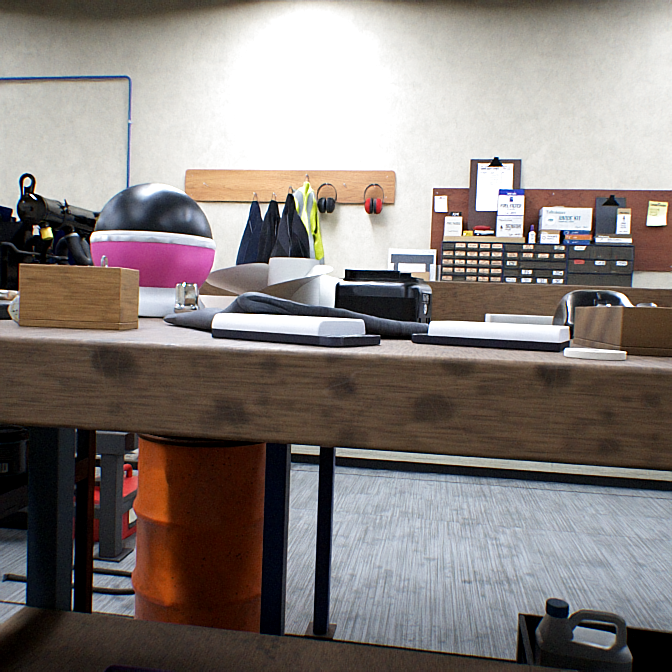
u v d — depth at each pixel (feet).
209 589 5.062
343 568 7.495
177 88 14.302
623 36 12.871
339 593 6.840
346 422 0.875
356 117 13.730
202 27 14.165
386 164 13.671
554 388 0.832
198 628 3.126
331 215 13.888
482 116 13.338
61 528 3.311
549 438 0.835
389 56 13.578
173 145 14.365
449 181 13.487
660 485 11.400
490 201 13.247
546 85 13.125
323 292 2.338
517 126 13.240
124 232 2.020
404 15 13.501
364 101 13.692
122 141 14.542
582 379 0.826
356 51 13.679
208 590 5.061
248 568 5.201
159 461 5.093
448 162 13.476
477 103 13.343
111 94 14.540
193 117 14.271
